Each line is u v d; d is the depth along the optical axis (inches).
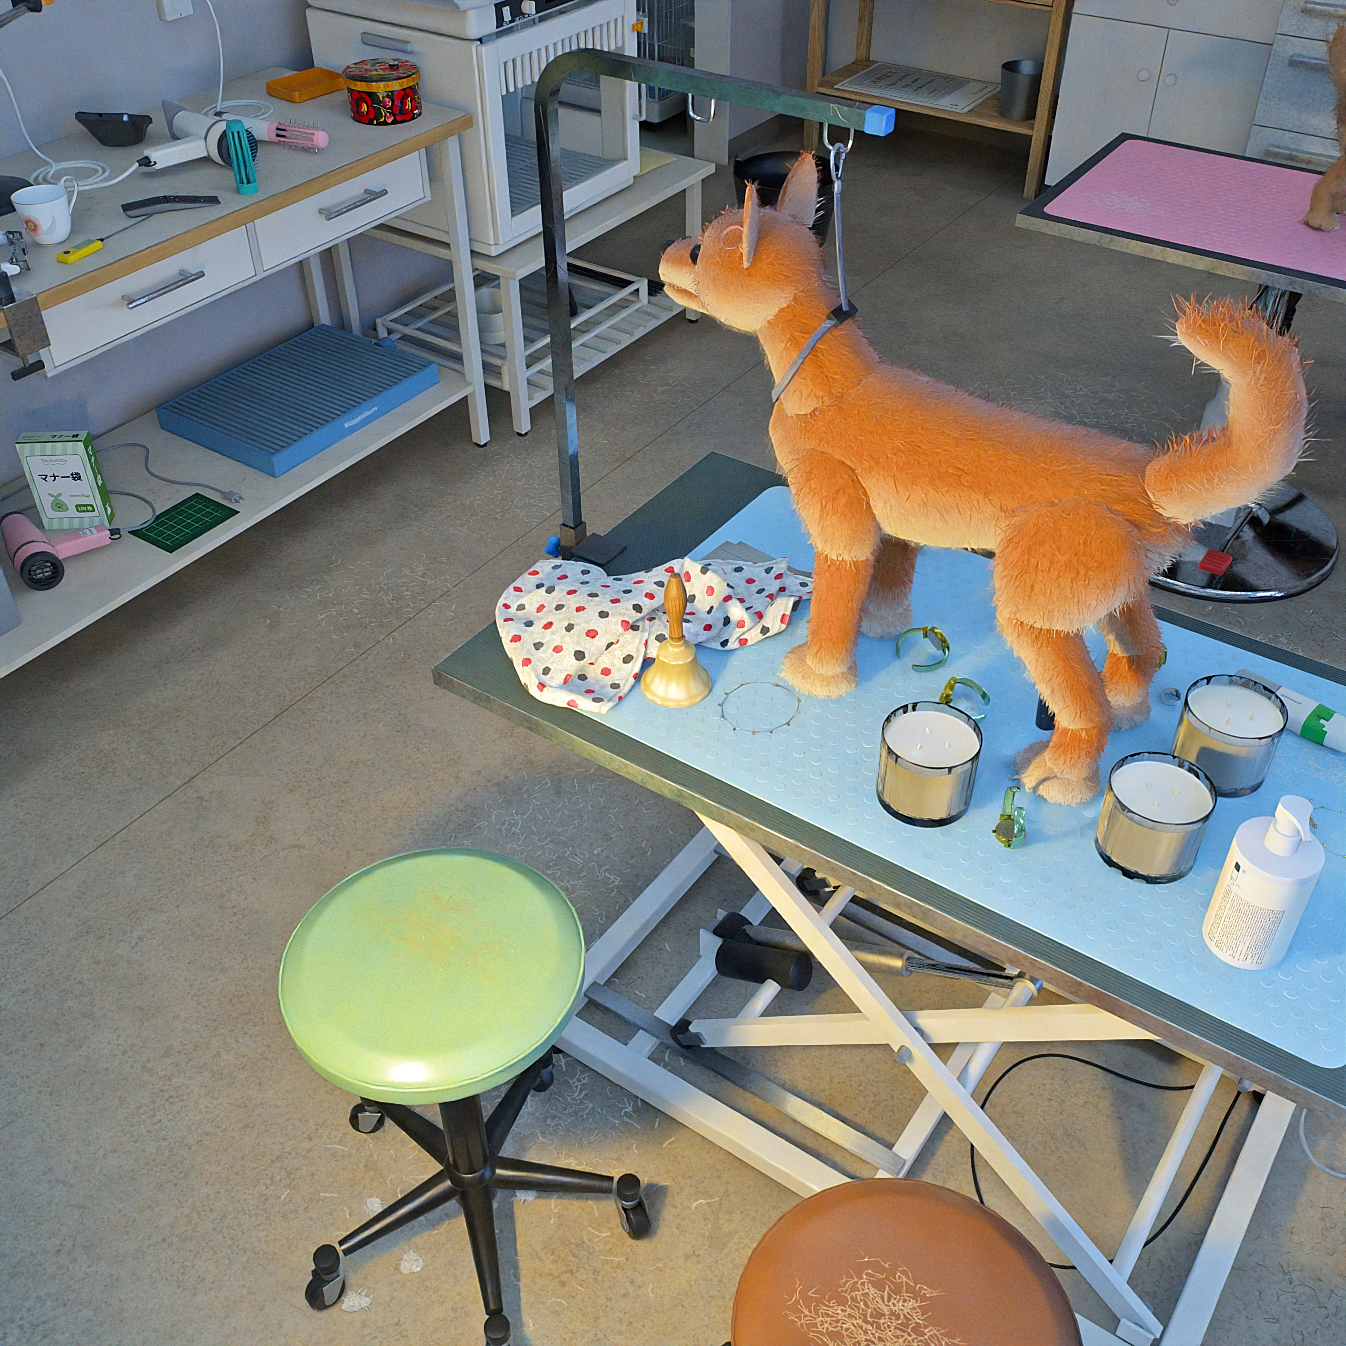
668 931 89.10
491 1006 57.98
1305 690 63.26
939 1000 84.85
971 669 64.56
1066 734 55.77
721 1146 76.20
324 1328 69.76
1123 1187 75.33
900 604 65.10
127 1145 77.66
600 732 61.58
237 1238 73.43
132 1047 82.63
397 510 126.92
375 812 97.44
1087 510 50.95
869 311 157.76
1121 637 58.33
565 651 63.29
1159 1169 71.10
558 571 69.74
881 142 199.82
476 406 132.13
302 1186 75.69
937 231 175.09
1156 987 50.64
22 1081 80.88
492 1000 58.21
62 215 93.90
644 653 64.01
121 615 115.08
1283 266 98.60
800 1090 80.08
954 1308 52.85
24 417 117.84
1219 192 109.09
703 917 89.97
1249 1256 72.31
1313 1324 69.59
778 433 58.66
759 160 171.72
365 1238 69.21
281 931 89.31
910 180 188.44
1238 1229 70.88
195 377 131.17
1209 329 46.70
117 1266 72.30
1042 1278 54.00
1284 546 118.71
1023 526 52.23
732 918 83.33
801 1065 81.37
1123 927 52.78
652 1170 76.28
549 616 65.09
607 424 138.63
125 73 114.05
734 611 65.35
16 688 108.00
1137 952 51.82
